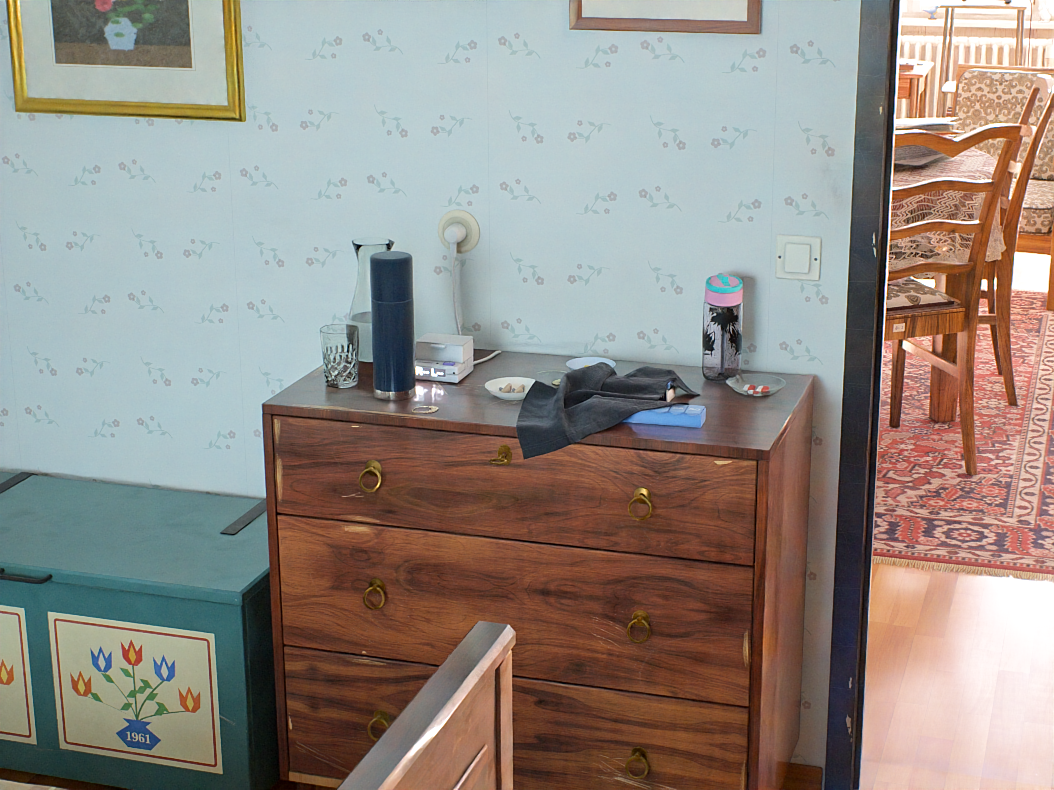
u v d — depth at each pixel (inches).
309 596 125.53
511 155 131.23
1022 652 161.43
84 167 142.22
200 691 129.59
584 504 117.21
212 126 137.86
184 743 131.31
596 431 115.83
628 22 125.21
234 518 139.21
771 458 113.20
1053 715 149.77
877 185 123.39
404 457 120.25
